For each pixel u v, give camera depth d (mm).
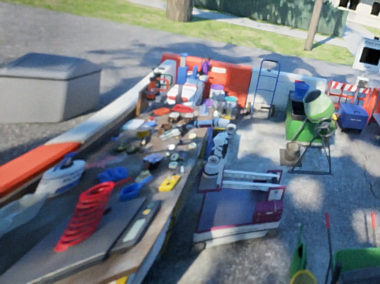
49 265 1764
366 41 4940
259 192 3093
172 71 4384
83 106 4007
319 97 3754
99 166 2298
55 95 3745
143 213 1960
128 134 2625
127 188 2097
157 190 2157
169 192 2155
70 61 3749
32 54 3735
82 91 3906
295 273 2578
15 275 1756
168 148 2470
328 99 3875
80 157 2346
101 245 1806
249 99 5111
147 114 2936
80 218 1763
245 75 5021
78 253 1788
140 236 1893
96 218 1919
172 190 2174
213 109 3335
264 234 2834
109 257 1818
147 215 1955
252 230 2759
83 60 3777
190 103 3872
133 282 2147
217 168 2591
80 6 7898
